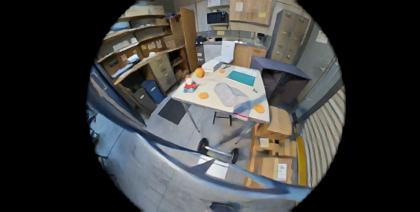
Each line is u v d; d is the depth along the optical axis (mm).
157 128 1029
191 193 497
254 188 70
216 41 1422
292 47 920
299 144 688
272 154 663
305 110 775
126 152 669
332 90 301
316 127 491
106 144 616
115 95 633
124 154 636
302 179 364
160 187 484
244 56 1440
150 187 450
